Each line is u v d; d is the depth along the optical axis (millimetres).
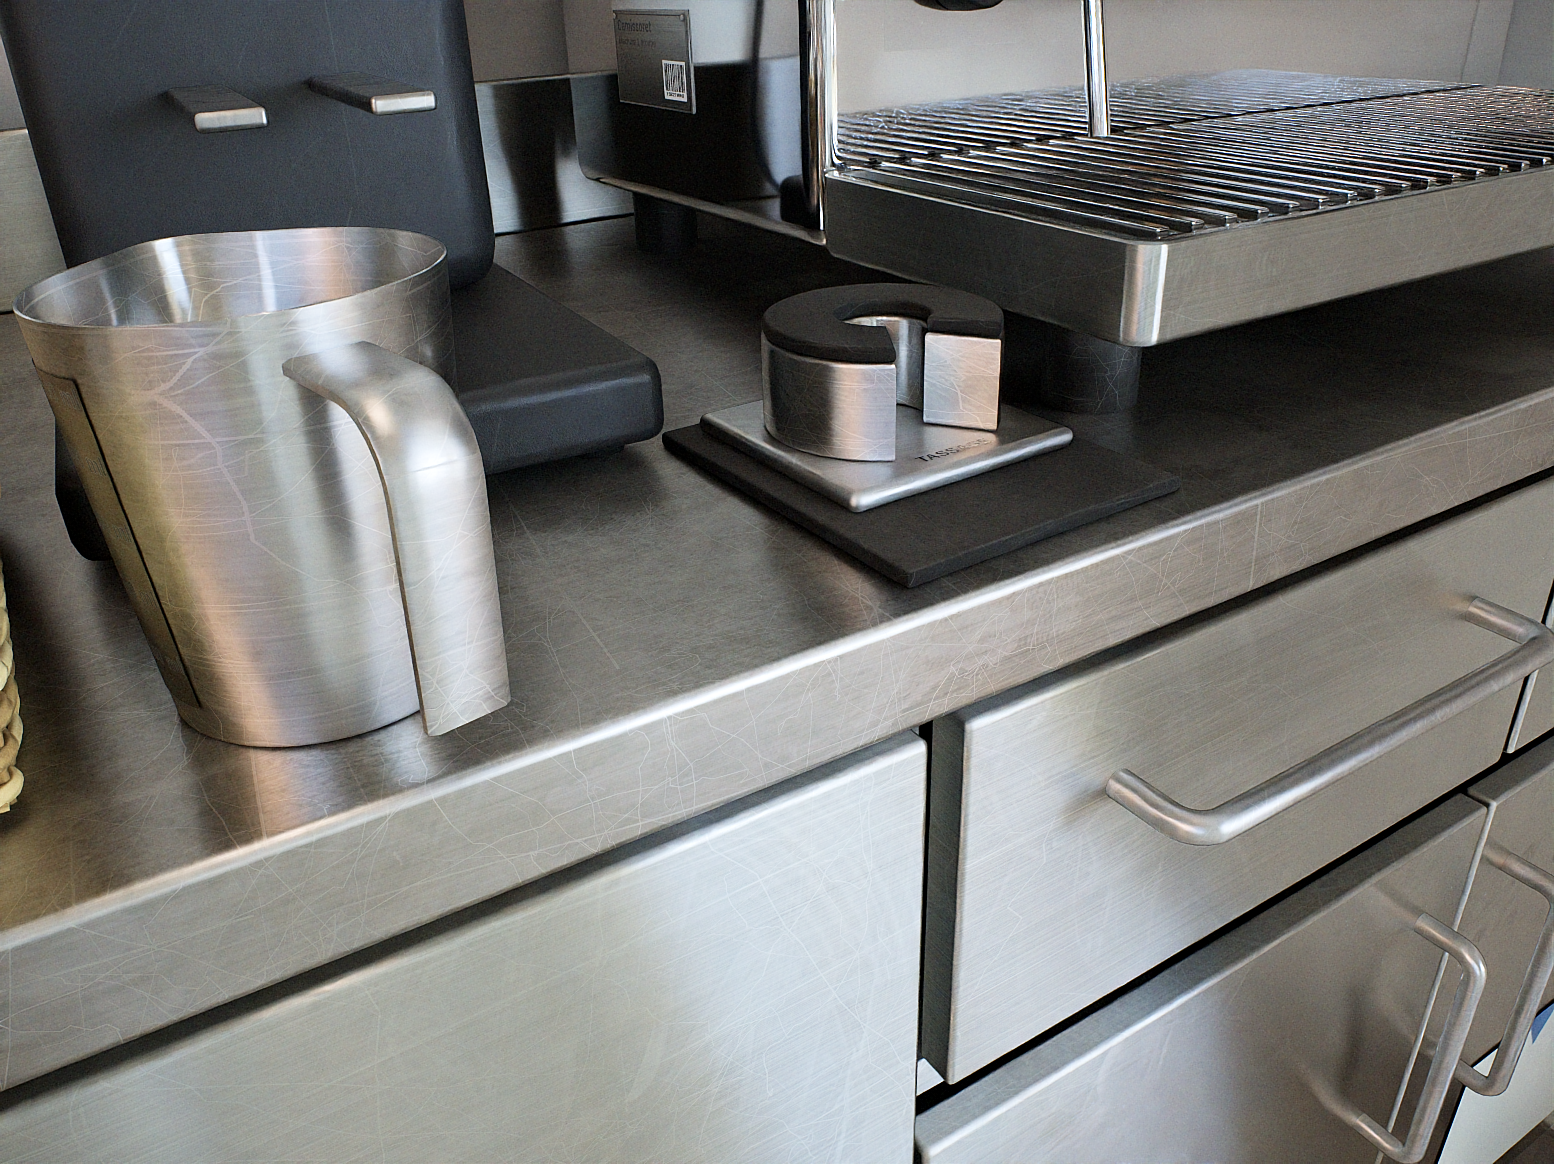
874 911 380
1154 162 531
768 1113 393
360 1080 298
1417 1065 726
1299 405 480
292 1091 288
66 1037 252
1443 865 621
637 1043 346
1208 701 437
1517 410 477
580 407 422
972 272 474
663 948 337
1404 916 619
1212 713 441
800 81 538
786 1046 384
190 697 290
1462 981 615
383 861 277
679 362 558
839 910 371
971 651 357
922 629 342
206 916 258
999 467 414
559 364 427
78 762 289
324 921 275
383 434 222
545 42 833
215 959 264
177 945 257
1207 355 541
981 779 383
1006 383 515
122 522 264
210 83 439
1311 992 592
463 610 245
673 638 333
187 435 247
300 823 266
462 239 506
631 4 653
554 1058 331
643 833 316
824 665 327
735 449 441
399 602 287
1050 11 580
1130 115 633
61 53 414
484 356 440
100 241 444
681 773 315
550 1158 346
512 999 314
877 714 346
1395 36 720
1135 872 456
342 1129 301
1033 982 448
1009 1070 490
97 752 293
